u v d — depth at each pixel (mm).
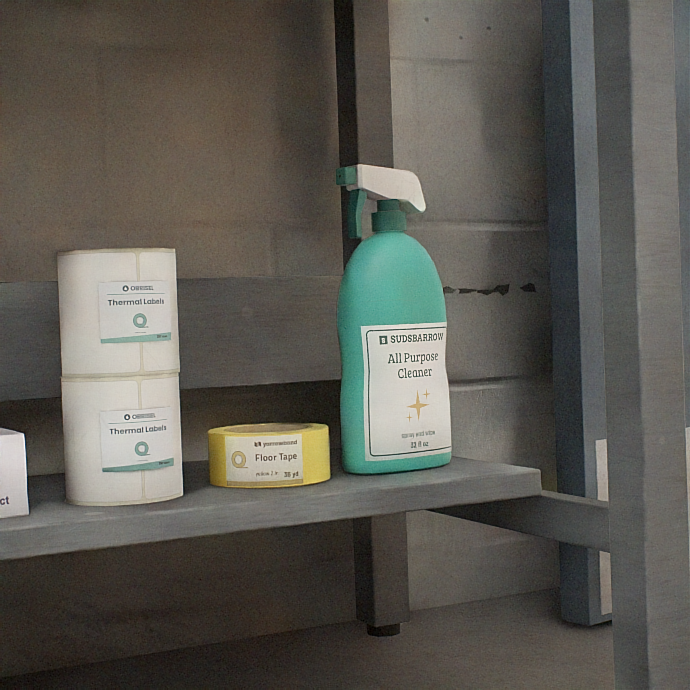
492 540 1662
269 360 1421
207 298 1387
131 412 1058
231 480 1137
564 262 1463
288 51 1526
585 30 1458
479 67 1651
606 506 1117
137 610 1442
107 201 1424
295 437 1133
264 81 1511
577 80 1448
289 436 1130
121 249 1058
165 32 1454
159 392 1074
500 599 1651
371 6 1466
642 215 1047
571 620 1478
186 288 1376
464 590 1643
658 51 1054
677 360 1065
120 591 1432
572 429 1464
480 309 1653
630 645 1072
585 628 1489
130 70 1436
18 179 1378
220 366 1394
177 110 1461
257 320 1414
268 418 1515
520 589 1683
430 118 1617
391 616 1480
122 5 1431
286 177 1525
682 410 1067
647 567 1051
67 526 984
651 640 1053
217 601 1486
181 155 1464
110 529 1000
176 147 1461
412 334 1203
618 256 1065
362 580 1493
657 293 1055
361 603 1497
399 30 1596
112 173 1426
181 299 1373
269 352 1421
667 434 1060
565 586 1482
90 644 1417
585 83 1457
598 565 1467
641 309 1047
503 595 1671
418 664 1364
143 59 1443
